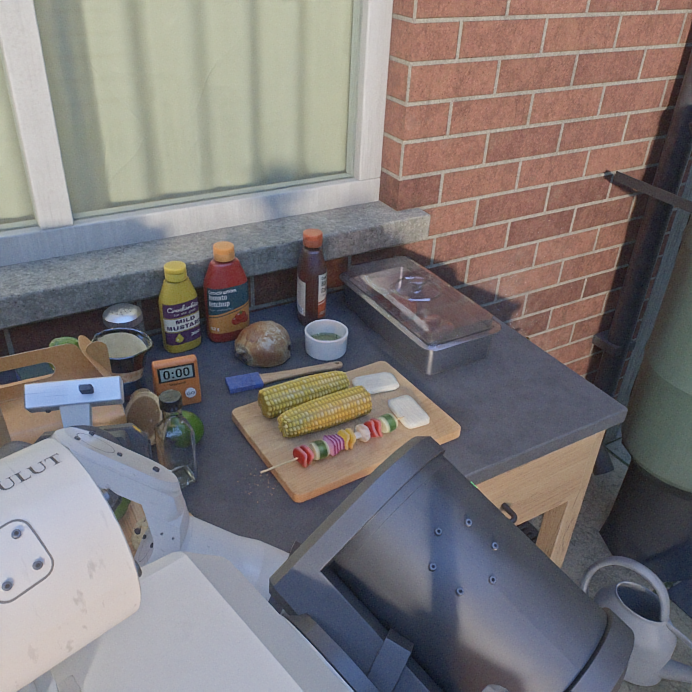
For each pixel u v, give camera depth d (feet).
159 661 0.914
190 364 3.592
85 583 0.658
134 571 0.694
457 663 1.061
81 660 0.914
